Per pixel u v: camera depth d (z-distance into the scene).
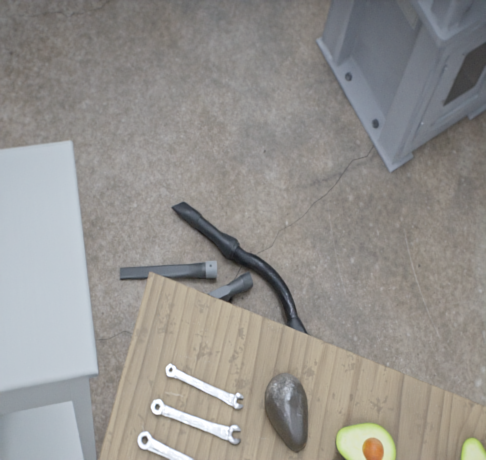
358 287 2.473
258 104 2.612
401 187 2.601
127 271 2.361
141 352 1.386
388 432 1.368
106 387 2.262
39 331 1.581
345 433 1.356
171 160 2.504
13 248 1.623
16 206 1.651
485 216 2.618
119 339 2.309
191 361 1.395
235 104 2.599
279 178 2.543
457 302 2.509
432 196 2.609
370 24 2.551
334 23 2.608
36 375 1.554
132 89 2.558
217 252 2.436
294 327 2.349
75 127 2.488
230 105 2.595
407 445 1.409
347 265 2.489
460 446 1.423
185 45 2.637
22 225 1.641
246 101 2.609
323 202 2.542
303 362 1.425
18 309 1.588
